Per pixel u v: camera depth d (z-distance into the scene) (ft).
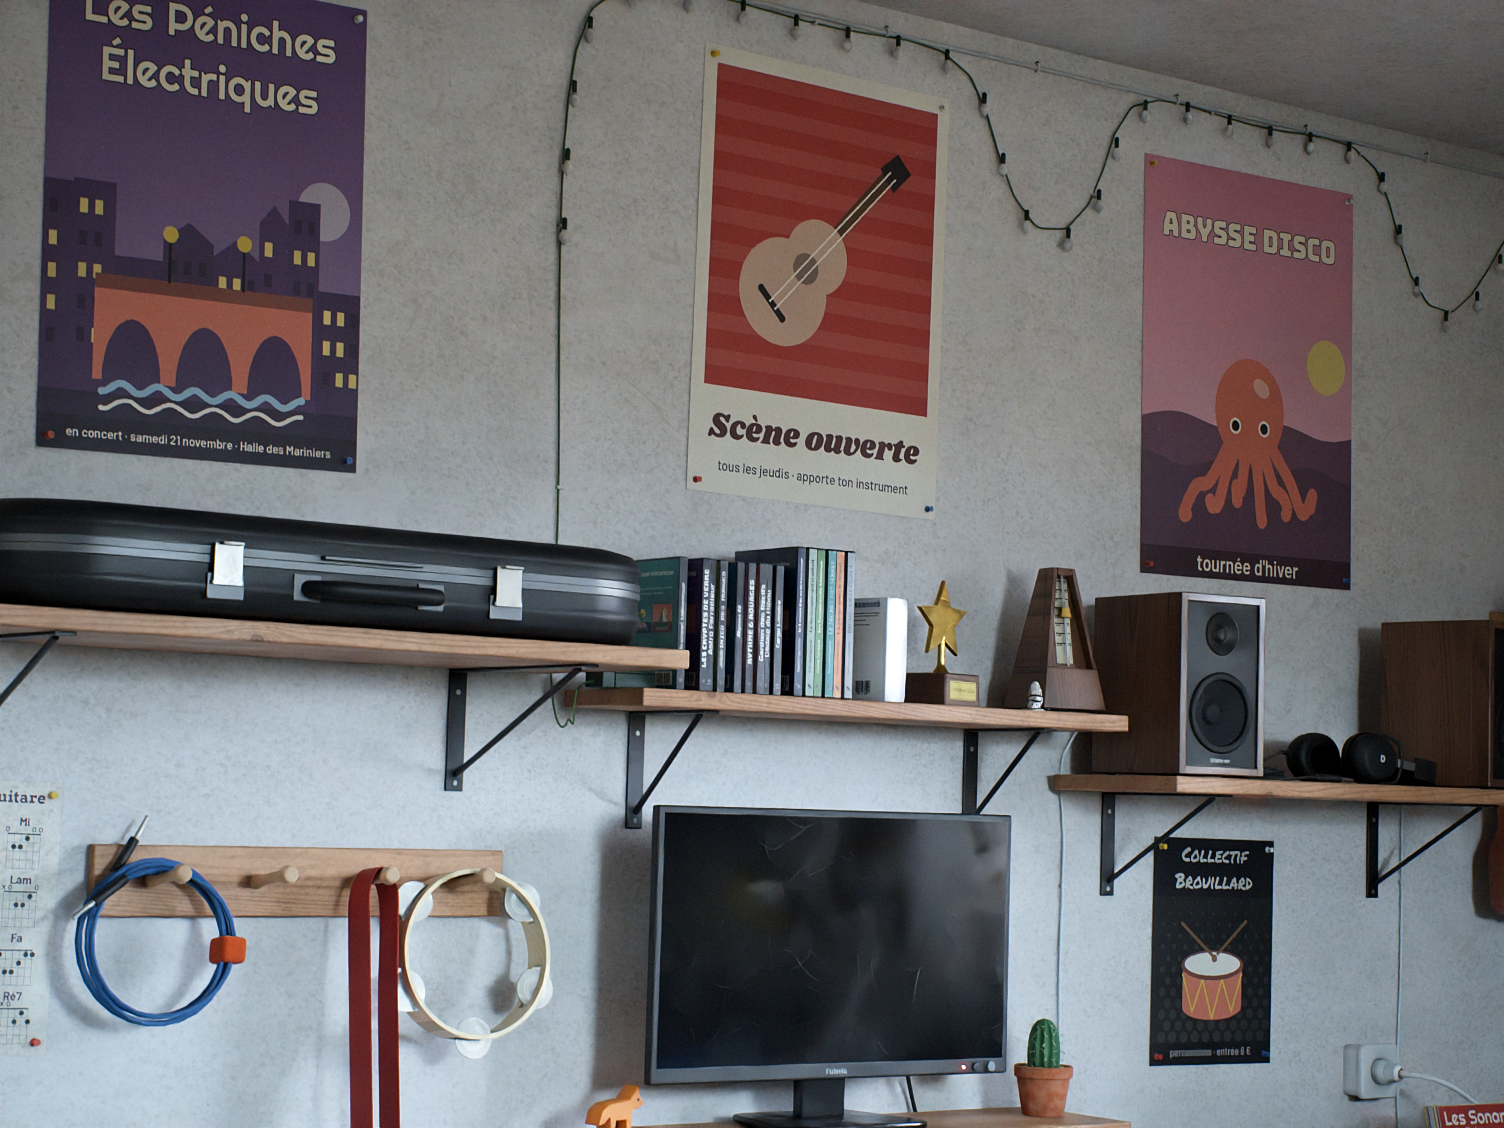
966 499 13.196
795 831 11.950
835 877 12.054
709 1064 11.650
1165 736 12.889
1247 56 13.700
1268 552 14.358
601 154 12.081
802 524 12.622
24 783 10.438
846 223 12.846
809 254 12.712
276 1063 10.987
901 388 12.990
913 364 13.039
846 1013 12.051
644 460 12.136
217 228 11.002
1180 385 14.047
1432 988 14.931
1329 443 14.662
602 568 10.674
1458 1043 15.030
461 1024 11.190
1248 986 14.125
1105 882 13.575
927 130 13.156
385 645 10.158
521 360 11.795
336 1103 11.130
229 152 11.048
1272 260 14.476
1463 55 13.582
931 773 12.993
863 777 12.758
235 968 10.904
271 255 11.133
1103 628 13.316
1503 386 15.505
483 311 11.698
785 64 12.683
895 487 12.942
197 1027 10.800
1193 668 12.887
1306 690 14.480
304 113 11.249
